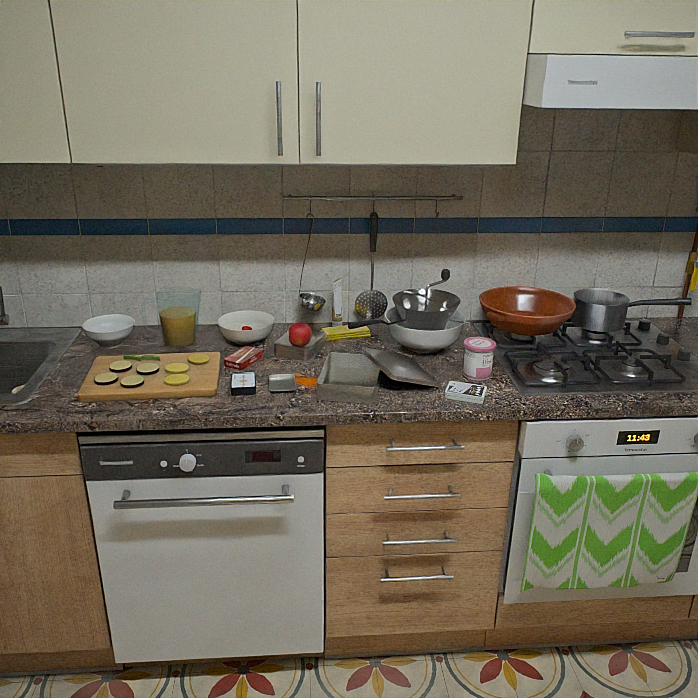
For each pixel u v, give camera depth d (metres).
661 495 1.764
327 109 1.669
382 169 2.068
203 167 2.024
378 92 1.663
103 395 1.704
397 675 2.065
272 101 1.651
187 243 2.108
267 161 1.705
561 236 2.195
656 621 2.169
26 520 1.763
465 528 1.885
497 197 2.129
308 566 1.878
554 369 1.853
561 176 2.119
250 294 2.188
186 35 1.581
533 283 2.252
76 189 2.020
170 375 1.786
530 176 2.112
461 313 2.058
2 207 2.023
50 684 2.018
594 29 1.646
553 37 1.646
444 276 2.007
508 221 2.162
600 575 1.849
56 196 2.023
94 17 1.552
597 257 2.233
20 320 2.161
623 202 2.167
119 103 1.626
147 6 1.552
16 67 1.579
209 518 1.791
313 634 1.975
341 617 1.974
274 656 2.108
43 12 1.540
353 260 2.171
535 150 2.084
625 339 2.123
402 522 1.860
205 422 1.649
